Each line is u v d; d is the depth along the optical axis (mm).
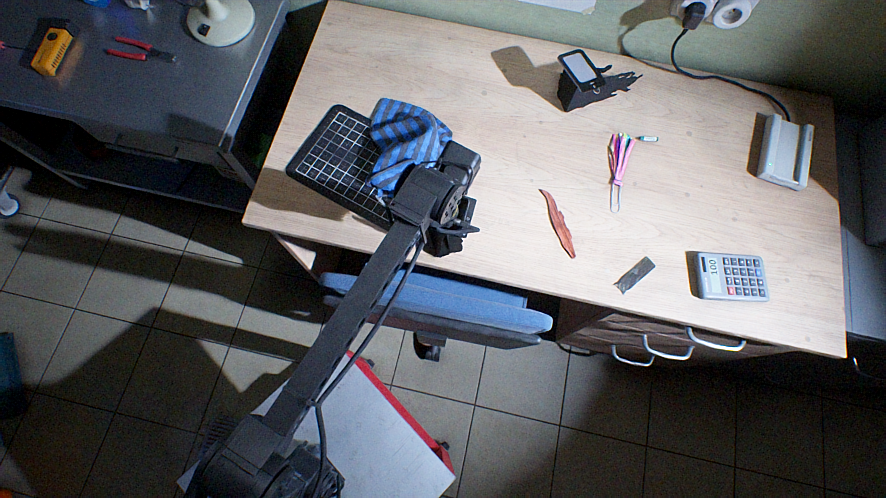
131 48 1164
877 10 921
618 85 1089
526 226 1017
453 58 1157
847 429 1601
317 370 523
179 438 1558
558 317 1661
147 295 1711
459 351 1665
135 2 1176
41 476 1514
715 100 1130
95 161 1661
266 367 1636
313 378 520
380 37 1174
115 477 1517
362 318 552
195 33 1159
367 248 994
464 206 791
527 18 1134
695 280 984
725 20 980
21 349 1642
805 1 938
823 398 1634
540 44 1176
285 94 1693
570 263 991
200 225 1802
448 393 1618
